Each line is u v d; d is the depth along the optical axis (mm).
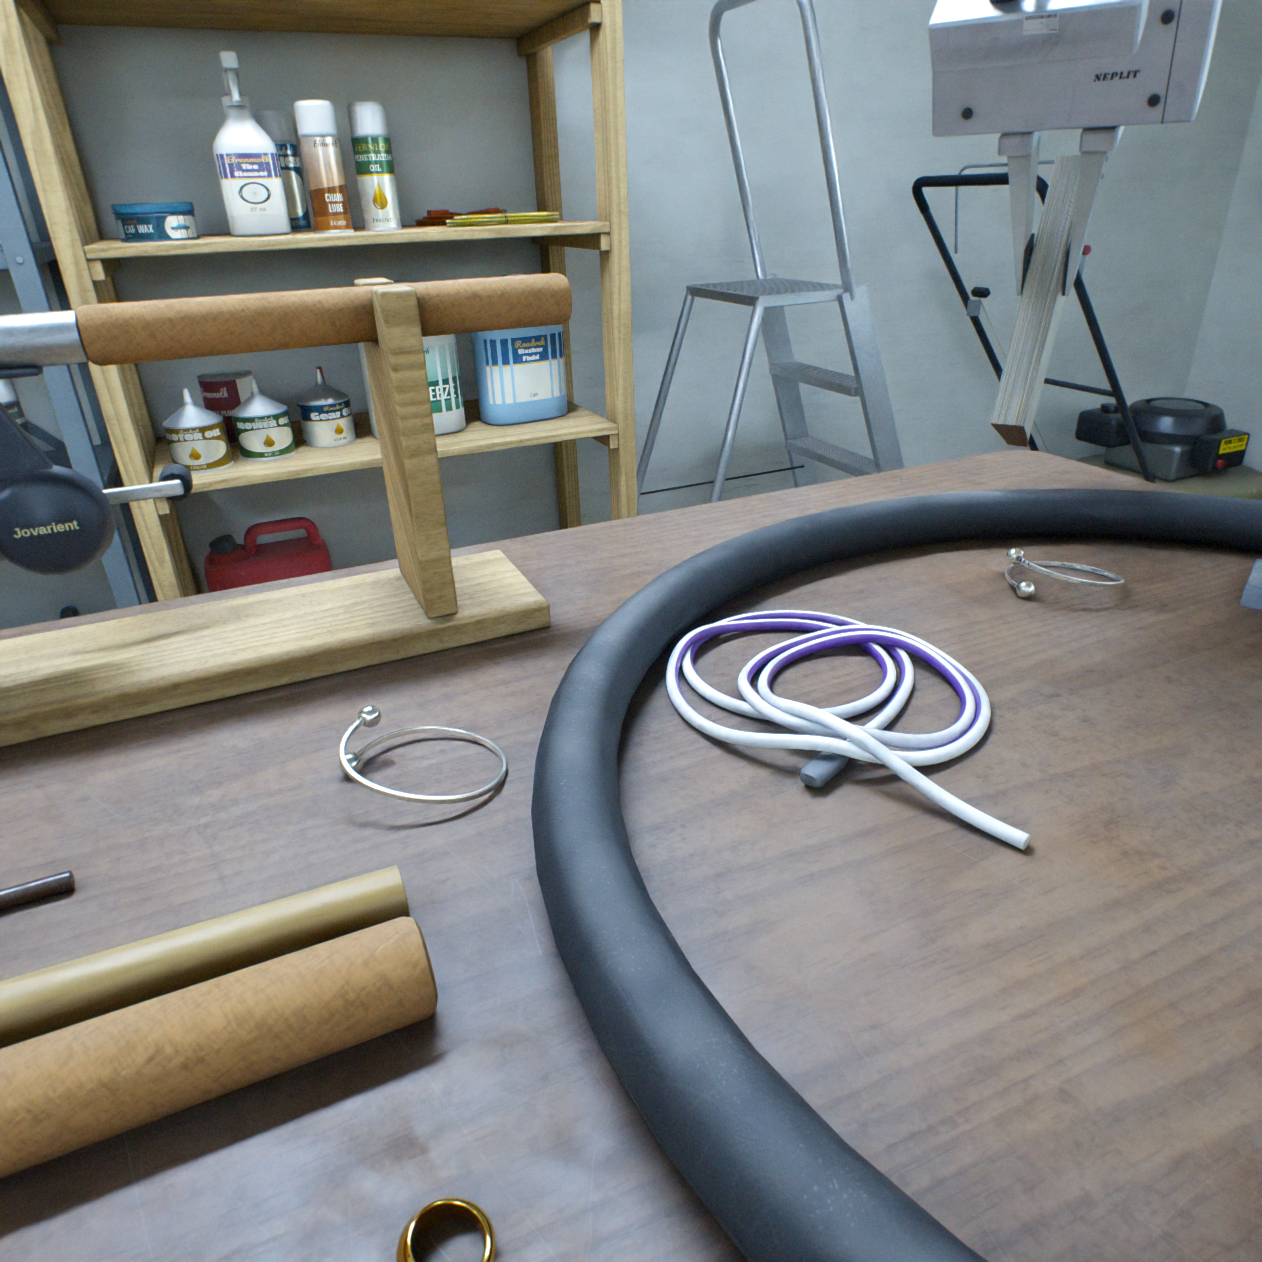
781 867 331
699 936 301
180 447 1574
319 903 294
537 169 1944
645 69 1990
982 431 2837
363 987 254
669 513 699
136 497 475
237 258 1808
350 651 475
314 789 384
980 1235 213
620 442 1851
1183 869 323
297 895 298
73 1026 243
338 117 1785
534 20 1659
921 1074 252
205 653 469
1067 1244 211
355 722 432
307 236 1469
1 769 405
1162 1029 263
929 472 776
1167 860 328
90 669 457
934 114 534
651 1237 215
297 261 1854
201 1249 216
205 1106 250
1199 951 289
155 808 375
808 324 2420
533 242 2008
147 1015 242
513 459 2221
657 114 2039
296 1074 258
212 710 447
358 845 350
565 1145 237
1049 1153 231
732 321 2322
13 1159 224
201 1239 218
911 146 2339
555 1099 249
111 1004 270
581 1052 262
